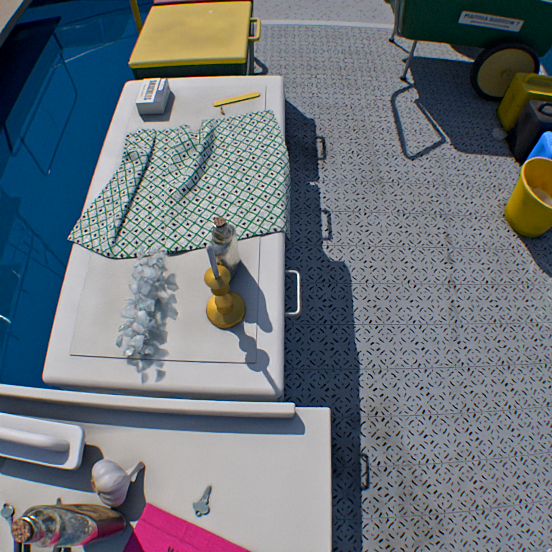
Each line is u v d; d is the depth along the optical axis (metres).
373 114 2.079
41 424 0.522
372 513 1.249
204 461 0.540
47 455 0.503
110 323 0.933
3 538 0.483
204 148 1.128
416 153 1.950
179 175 1.115
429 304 1.587
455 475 1.290
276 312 0.942
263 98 1.268
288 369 1.486
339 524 1.237
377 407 1.413
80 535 0.377
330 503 0.512
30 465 0.534
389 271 1.657
